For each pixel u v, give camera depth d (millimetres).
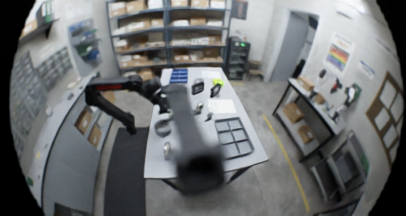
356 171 453
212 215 860
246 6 2022
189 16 2067
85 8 814
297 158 1349
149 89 503
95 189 766
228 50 2418
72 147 617
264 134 1713
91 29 1189
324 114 977
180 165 144
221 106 889
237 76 2913
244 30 2435
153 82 500
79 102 836
